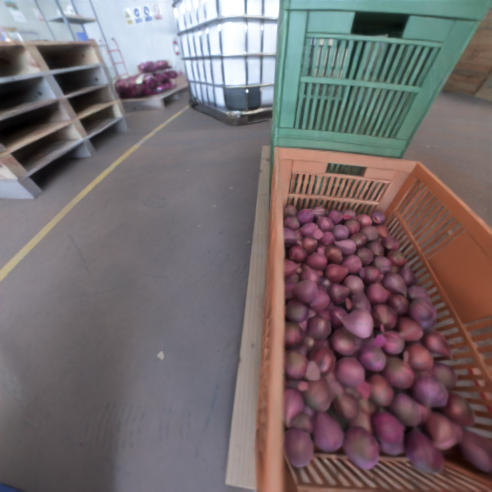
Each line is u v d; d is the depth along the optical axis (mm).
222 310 526
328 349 300
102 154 1324
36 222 806
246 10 981
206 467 301
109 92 1403
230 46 1125
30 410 345
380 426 221
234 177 977
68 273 606
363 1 265
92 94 1415
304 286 331
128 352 443
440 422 222
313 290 323
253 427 316
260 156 1136
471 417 217
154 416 355
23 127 1119
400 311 337
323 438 223
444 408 240
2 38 3101
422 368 267
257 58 1231
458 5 248
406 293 371
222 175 994
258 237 646
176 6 1378
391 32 478
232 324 499
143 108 2228
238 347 458
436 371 268
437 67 315
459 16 257
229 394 387
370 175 457
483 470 192
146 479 286
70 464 293
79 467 291
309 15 291
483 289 254
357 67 702
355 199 525
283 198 556
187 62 1699
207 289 570
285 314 361
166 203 853
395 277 374
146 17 4605
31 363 411
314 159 447
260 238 643
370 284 402
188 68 1742
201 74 1581
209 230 732
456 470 215
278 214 281
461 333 278
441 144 1385
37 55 842
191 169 1055
